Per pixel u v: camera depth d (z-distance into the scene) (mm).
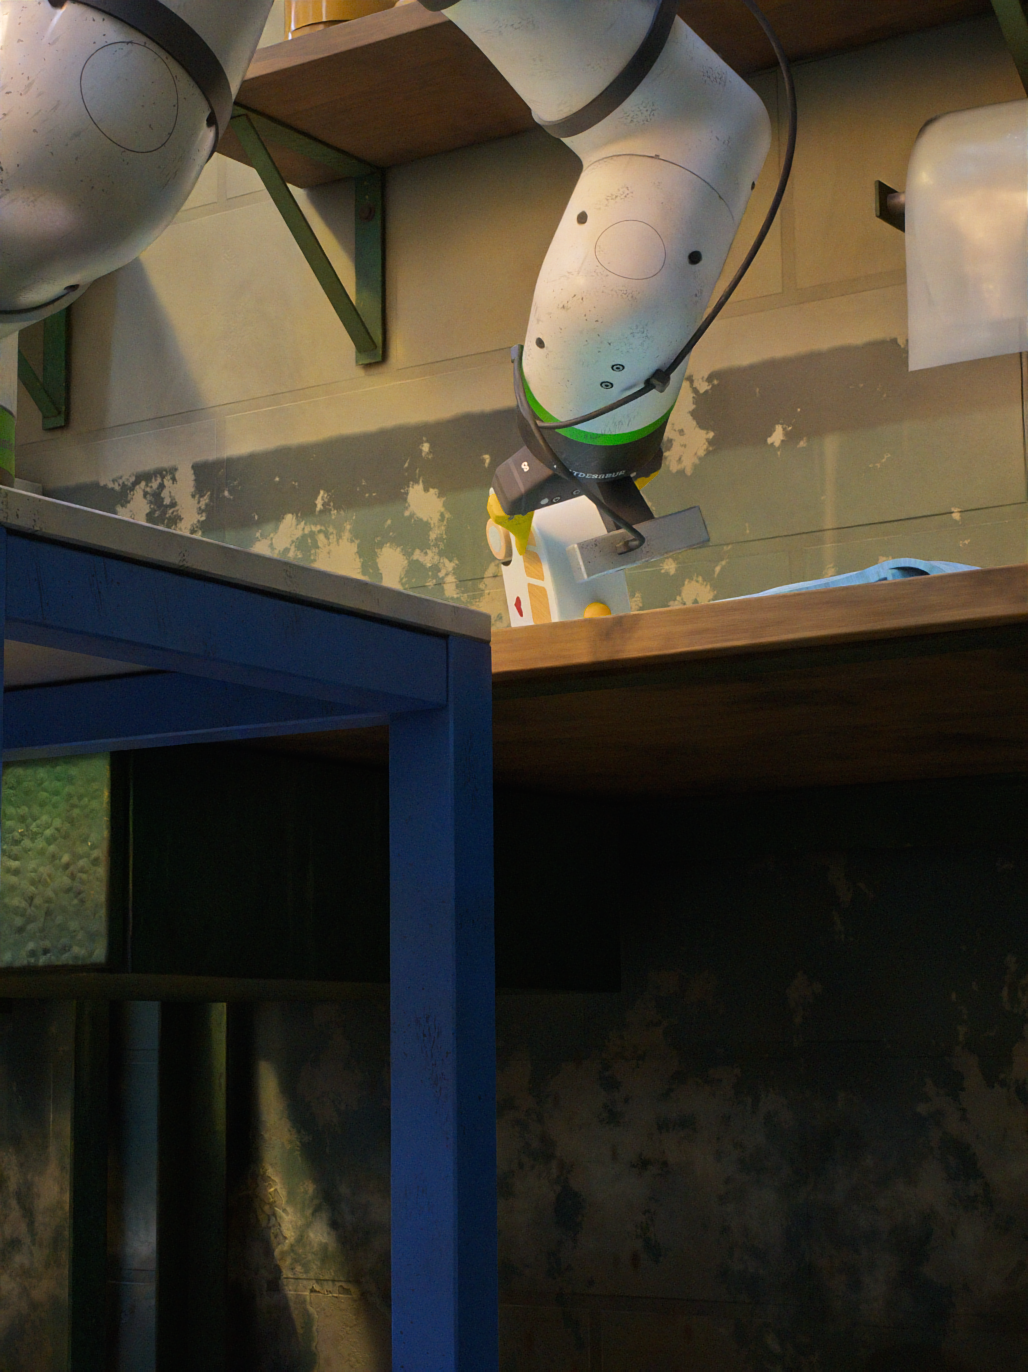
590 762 1784
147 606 1081
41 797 1601
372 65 2111
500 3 1544
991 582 1221
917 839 1941
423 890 1260
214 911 1633
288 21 2232
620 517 1637
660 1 1581
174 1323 2285
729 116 1605
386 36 2057
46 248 1122
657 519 1703
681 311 1559
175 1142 2307
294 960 1694
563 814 1972
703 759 1770
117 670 1378
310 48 2103
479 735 1282
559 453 1681
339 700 1237
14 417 1291
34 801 1604
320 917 1720
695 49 1597
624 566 1696
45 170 1095
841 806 1981
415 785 1270
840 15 2016
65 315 2567
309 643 1173
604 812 2020
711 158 1591
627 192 1571
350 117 2226
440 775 1262
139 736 1376
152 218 1132
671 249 1559
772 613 1288
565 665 1358
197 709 1355
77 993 1958
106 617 1058
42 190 1099
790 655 1302
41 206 1103
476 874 1269
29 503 1023
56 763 1596
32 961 1589
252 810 1673
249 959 1657
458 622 1275
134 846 1578
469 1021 1252
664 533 1702
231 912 1647
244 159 2327
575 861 1980
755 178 1636
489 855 1280
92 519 1053
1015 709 1530
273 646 1151
